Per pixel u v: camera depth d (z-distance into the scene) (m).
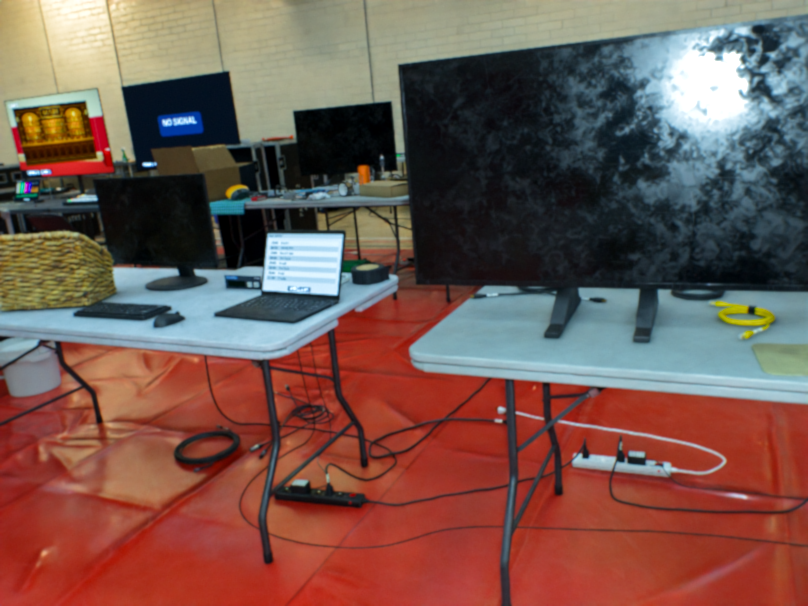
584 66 1.521
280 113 10.494
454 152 1.693
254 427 3.024
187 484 2.583
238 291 2.357
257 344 1.765
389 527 2.199
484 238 1.724
